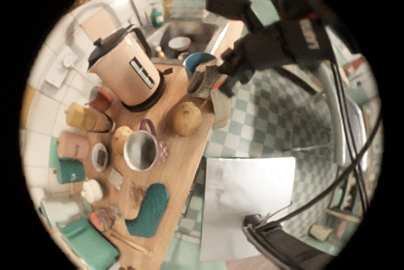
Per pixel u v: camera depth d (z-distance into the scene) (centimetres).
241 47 10.2
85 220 15.3
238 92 132.6
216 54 35.9
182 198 26.2
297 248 5.8
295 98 131.7
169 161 28.3
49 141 13.5
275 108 127.8
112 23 21.5
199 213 104.0
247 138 120.4
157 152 19.0
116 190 26.2
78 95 25.5
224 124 42.9
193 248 75.8
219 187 29.2
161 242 22.6
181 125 23.7
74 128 27.5
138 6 25.4
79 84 23.9
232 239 24.9
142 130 19.9
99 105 27.3
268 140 119.4
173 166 28.0
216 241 24.9
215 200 28.3
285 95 132.4
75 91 23.1
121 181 26.5
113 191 26.1
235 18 6.9
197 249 75.3
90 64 12.3
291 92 133.9
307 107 128.7
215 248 24.1
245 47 10.1
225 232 25.7
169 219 24.7
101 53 10.8
